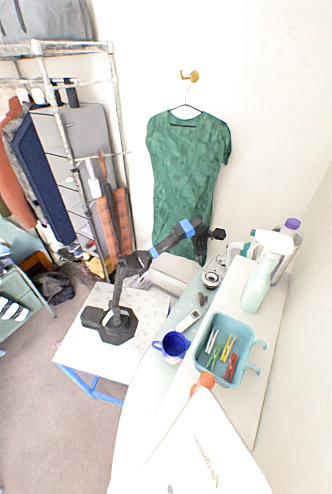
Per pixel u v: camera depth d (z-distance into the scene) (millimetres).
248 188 1094
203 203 1205
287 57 745
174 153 1118
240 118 931
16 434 1342
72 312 1982
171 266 1890
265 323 587
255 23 739
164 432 425
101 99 1270
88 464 1227
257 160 993
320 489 198
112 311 928
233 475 199
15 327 1685
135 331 1018
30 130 1087
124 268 764
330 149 826
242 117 925
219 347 531
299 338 404
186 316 985
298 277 603
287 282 687
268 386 469
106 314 1013
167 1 835
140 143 1300
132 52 1018
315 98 766
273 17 708
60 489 1159
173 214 1393
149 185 1464
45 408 1437
